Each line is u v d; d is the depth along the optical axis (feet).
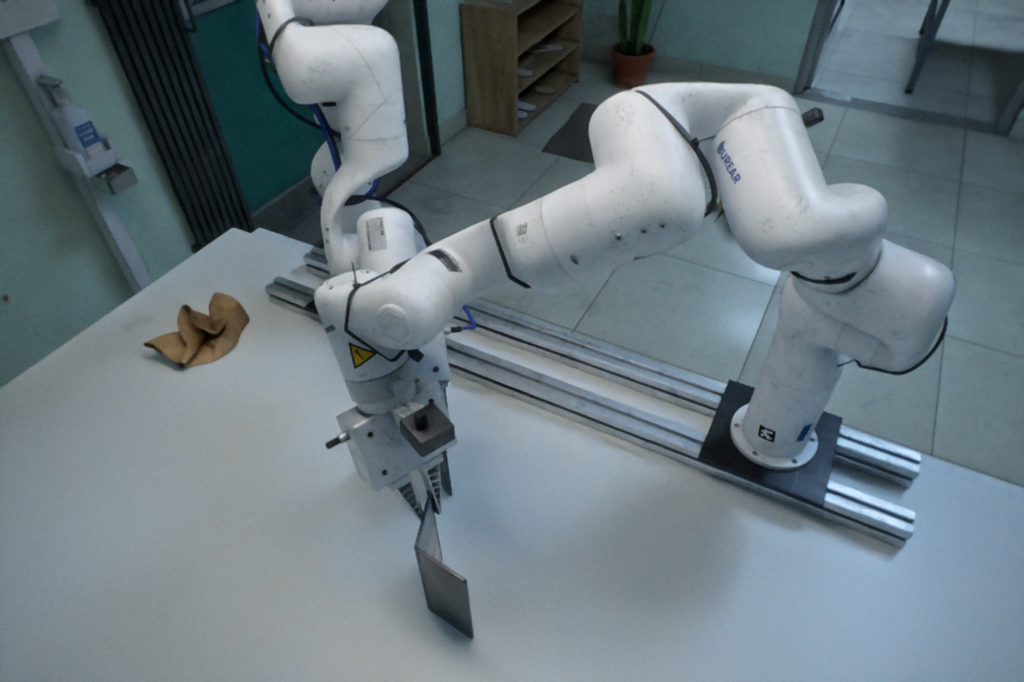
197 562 3.009
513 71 10.685
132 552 3.048
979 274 8.600
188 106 6.717
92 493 3.281
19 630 2.796
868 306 2.180
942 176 10.368
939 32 14.809
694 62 12.942
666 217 1.697
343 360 2.273
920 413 6.946
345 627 2.788
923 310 2.093
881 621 2.778
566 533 3.090
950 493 3.219
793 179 1.759
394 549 3.043
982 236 9.205
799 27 11.725
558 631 2.765
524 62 11.875
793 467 3.129
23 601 2.887
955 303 8.196
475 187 10.306
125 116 6.267
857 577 2.918
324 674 2.653
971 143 11.119
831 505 3.048
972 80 12.938
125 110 6.248
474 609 2.836
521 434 3.512
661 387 3.611
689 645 2.717
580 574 2.944
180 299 4.351
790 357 2.763
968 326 7.894
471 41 10.710
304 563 2.998
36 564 3.011
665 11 12.638
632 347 7.710
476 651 2.710
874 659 2.668
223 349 3.948
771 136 1.820
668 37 12.913
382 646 2.730
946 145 11.082
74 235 6.208
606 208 1.740
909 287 2.104
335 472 3.353
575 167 10.710
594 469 3.346
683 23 12.618
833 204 1.741
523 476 3.321
